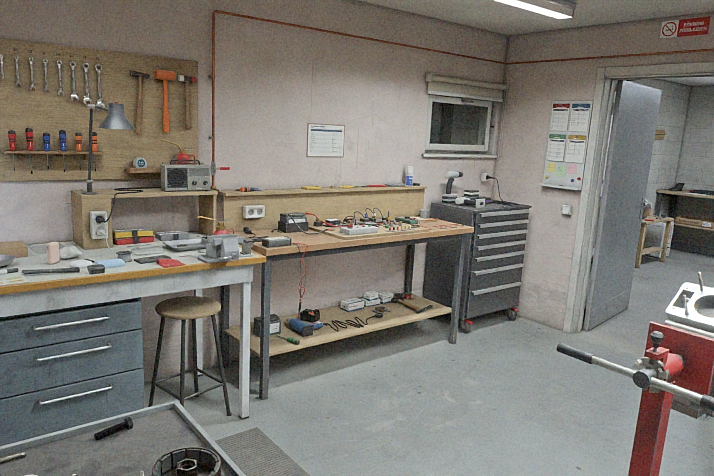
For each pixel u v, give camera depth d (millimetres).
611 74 4086
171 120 3115
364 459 2667
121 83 2918
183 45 3095
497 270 4440
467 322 4394
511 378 3642
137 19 2924
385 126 4110
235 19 3252
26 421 2281
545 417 3157
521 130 4741
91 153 2683
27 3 2614
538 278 4730
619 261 4869
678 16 3716
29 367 2250
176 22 3049
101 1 2804
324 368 3646
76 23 2754
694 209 8148
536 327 4642
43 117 2727
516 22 4204
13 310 2176
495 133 4906
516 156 4801
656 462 1541
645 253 7097
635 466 1564
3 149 2649
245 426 2902
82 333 2353
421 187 4285
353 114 3908
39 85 2691
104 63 2850
